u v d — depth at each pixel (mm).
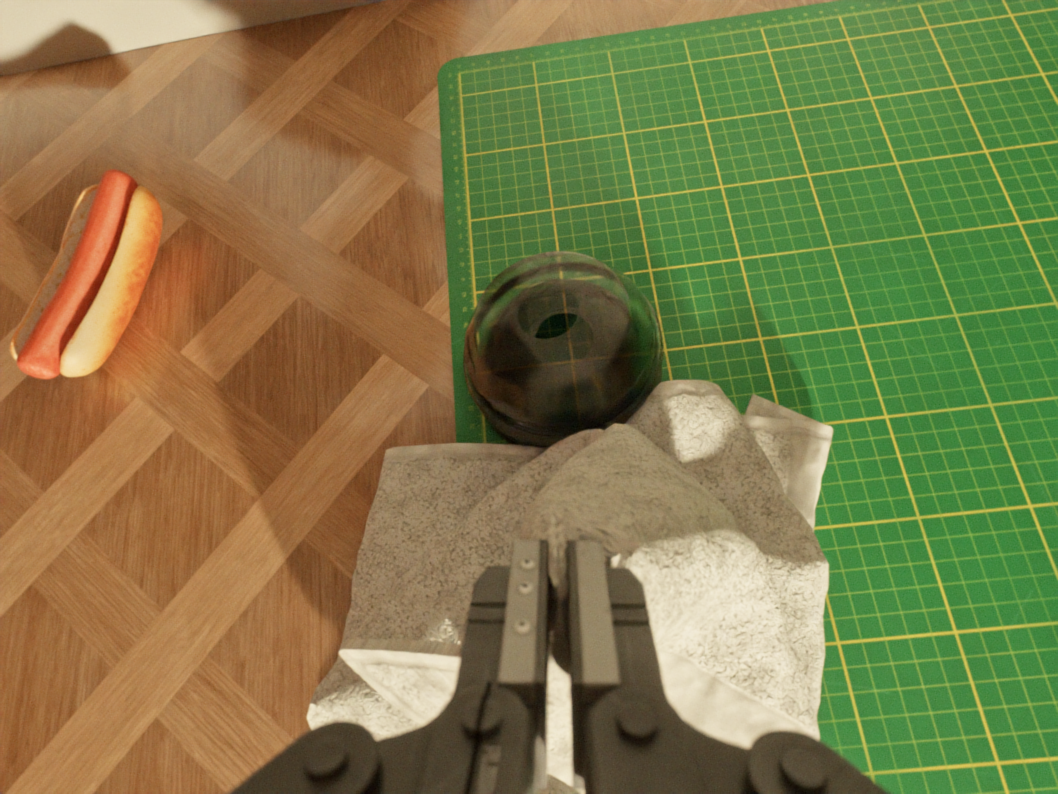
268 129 395
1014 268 310
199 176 386
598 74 382
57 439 329
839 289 315
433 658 146
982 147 337
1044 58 354
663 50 383
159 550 302
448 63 397
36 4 396
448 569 243
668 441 264
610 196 348
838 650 257
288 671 277
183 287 357
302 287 349
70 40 421
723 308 317
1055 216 318
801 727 209
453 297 335
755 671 206
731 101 364
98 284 332
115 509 312
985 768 238
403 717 229
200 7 413
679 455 265
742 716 209
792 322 311
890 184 334
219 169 386
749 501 262
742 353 307
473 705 76
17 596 301
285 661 278
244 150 390
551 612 113
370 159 378
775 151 349
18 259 376
